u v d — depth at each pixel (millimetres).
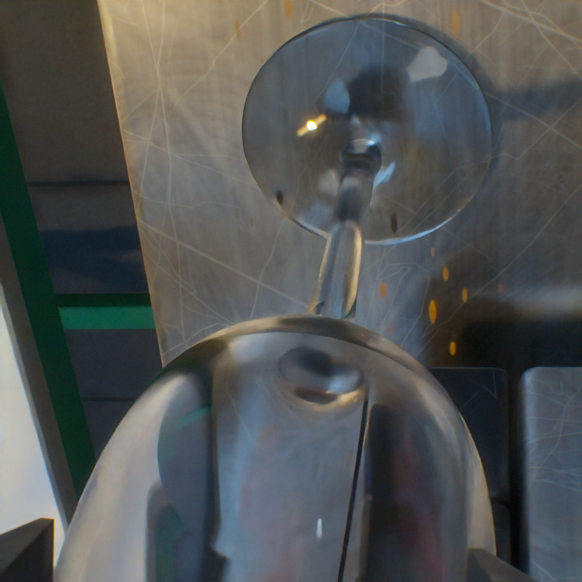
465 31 273
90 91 1302
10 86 1311
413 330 318
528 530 256
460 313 313
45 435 432
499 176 291
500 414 286
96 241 1404
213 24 280
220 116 292
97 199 1373
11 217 410
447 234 301
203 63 285
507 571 130
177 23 281
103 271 1425
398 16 273
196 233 310
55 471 441
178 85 289
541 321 311
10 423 427
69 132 1332
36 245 431
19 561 125
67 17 1260
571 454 272
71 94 1307
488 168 290
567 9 267
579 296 306
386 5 272
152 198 307
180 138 296
